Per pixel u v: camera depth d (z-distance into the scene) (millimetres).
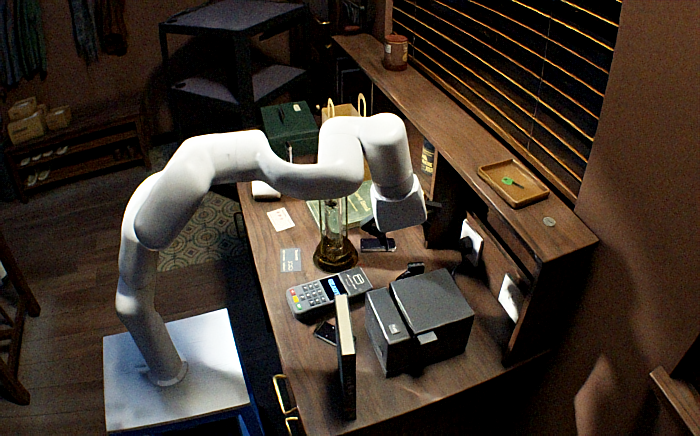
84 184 2840
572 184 907
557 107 900
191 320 1238
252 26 2017
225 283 2193
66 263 2214
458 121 1126
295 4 2374
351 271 1122
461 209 1180
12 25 2186
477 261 1136
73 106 2782
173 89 2402
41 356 1695
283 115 1568
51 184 2837
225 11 2313
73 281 2112
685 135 556
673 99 564
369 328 974
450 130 1087
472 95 1236
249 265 2299
